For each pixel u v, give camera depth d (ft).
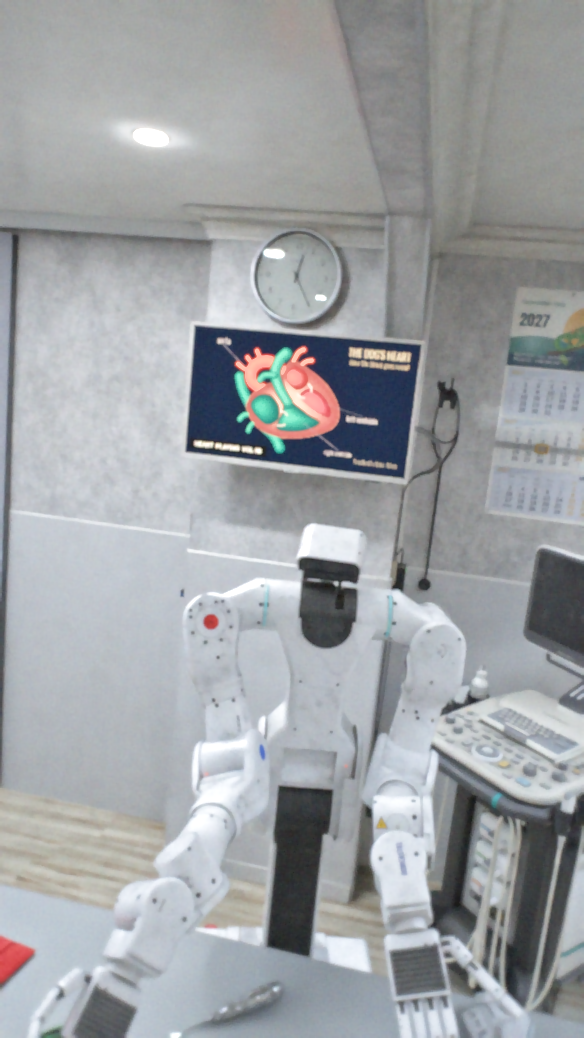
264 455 7.653
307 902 5.048
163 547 9.416
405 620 4.581
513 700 7.523
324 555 4.390
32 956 4.049
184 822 9.069
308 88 4.446
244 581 8.437
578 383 8.159
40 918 4.333
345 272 7.713
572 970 7.204
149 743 9.886
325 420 7.475
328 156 5.672
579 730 6.944
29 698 10.143
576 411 8.208
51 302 9.223
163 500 9.335
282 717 4.893
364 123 4.278
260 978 4.058
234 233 7.814
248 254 7.880
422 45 3.280
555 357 8.173
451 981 7.761
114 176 6.876
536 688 8.761
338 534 4.546
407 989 3.266
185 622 4.448
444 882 7.527
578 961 7.119
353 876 8.772
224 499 8.351
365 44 3.345
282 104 4.736
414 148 4.639
